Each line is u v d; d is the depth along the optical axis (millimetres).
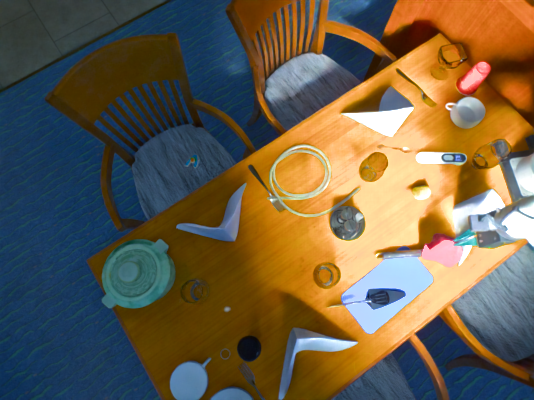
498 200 1035
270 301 1094
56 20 2283
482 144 1232
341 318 1079
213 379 1035
